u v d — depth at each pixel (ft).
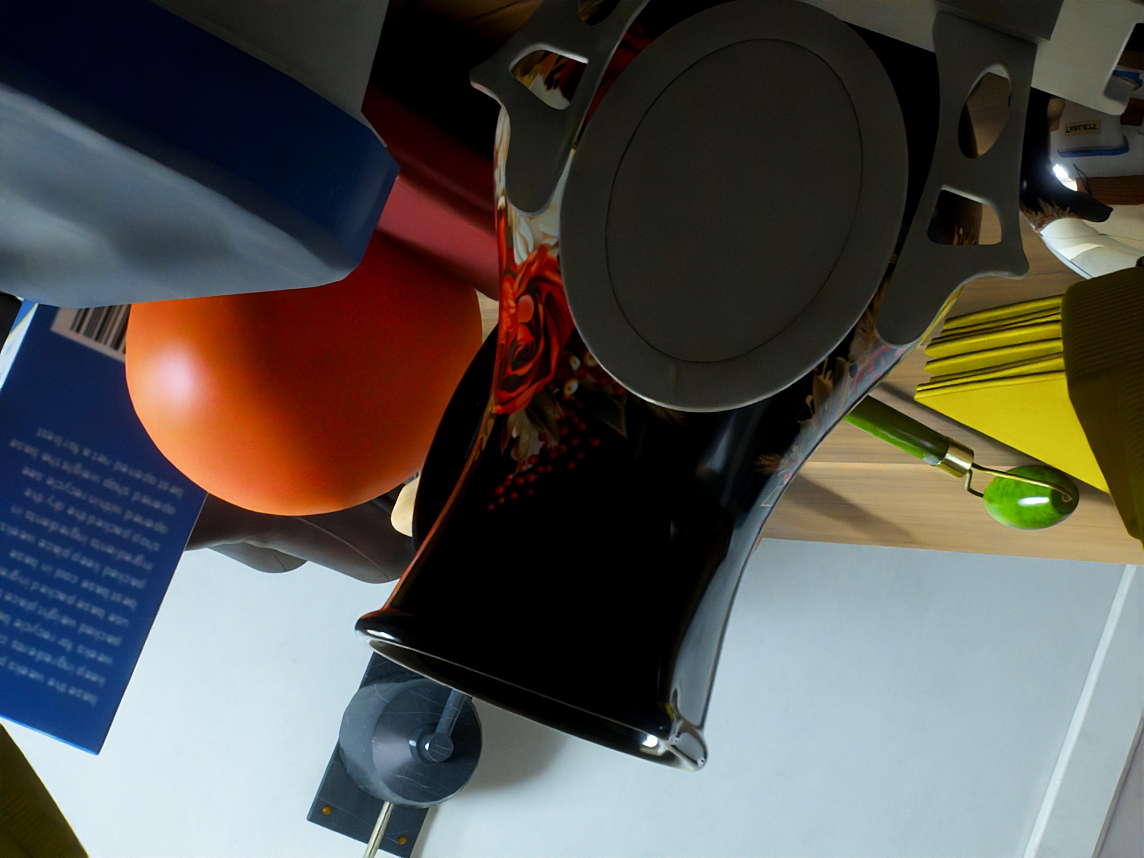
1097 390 0.347
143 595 2.985
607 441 1.494
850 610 6.822
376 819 6.163
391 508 4.077
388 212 2.033
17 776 0.408
